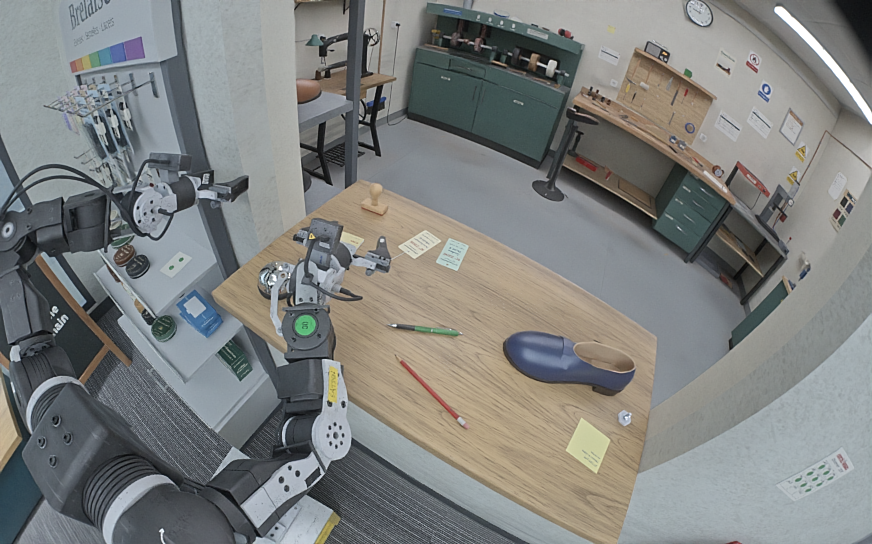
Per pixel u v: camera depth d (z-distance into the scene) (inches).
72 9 13.00
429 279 27.61
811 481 7.65
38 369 10.54
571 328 26.04
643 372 24.06
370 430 45.59
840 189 30.38
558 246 93.92
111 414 12.05
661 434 18.82
